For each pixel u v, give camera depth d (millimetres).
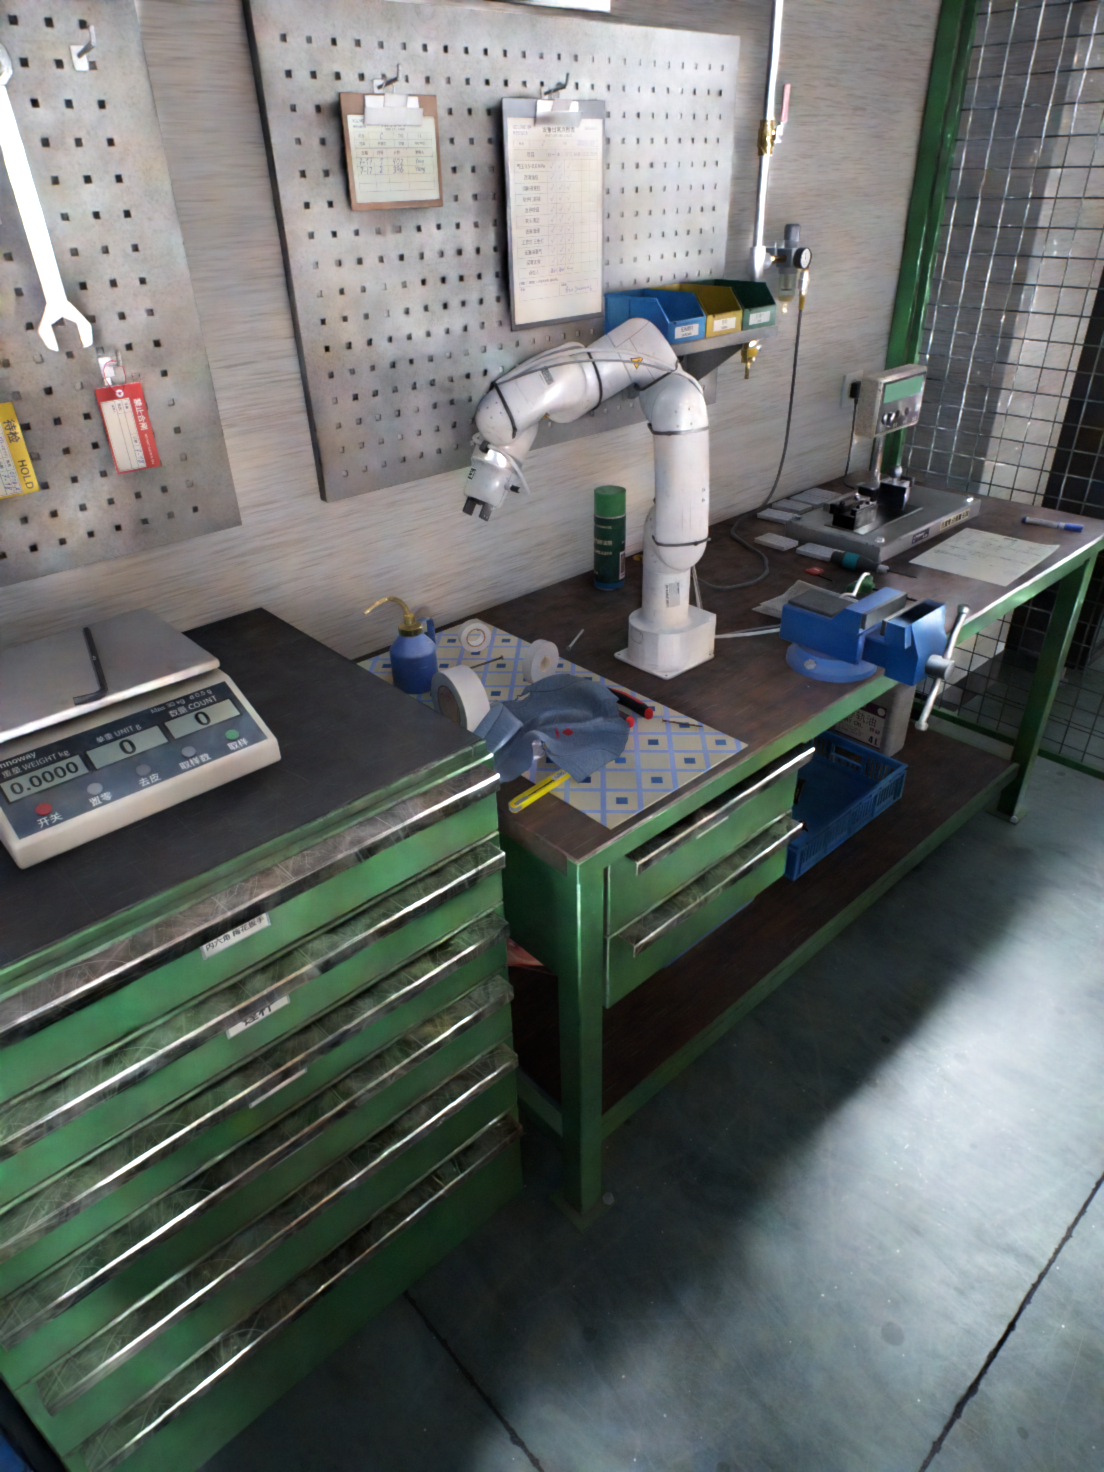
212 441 1338
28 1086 862
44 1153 902
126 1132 964
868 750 2399
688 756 1360
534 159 1490
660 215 1753
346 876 1038
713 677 1574
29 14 1022
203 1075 1005
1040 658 2373
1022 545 2074
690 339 1700
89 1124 926
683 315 1736
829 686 1538
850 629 1486
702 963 1920
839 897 2082
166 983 925
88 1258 976
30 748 974
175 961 923
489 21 1382
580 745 1389
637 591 1901
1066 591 2263
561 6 1470
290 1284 1254
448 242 1474
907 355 2476
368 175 1319
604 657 1648
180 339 1257
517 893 1470
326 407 1439
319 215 1320
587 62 1522
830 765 2510
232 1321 1199
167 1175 1024
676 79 1658
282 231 1302
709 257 1884
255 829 987
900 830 2286
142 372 1240
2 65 1004
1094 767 2528
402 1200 1352
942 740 2635
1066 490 2969
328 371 1419
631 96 1606
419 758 1100
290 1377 1338
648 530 1479
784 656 1635
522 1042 1756
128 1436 1105
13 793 936
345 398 1455
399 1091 1257
